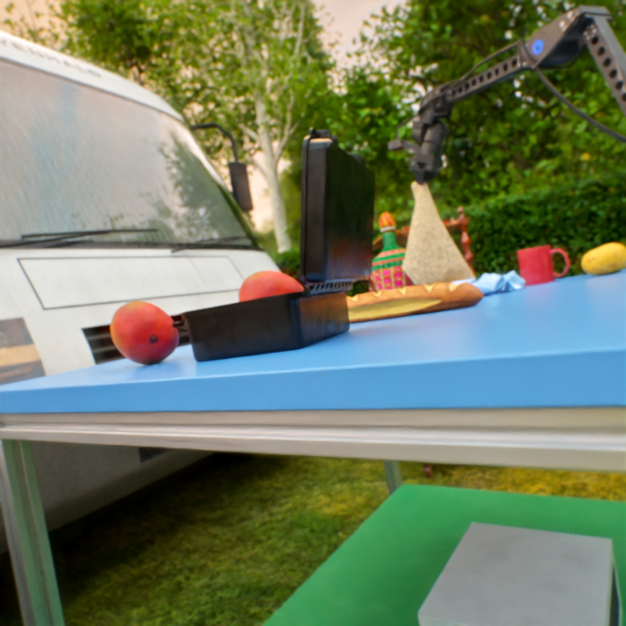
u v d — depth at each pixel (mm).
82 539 2345
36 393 624
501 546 1016
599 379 268
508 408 307
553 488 2069
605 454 280
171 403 476
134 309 669
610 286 746
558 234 3653
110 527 2402
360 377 353
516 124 8298
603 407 278
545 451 298
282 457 3046
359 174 618
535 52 1023
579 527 1314
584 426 284
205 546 2063
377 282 1543
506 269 3884
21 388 655
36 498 755
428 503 1605
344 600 1165
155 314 677
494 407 303
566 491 2003
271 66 9214
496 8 8589
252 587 1652
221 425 468
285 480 2692
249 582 1724
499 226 3802
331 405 370
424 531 1428
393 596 1149
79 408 571
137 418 526
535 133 7992
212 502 2532
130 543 2204
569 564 919
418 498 1655
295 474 2732
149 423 517
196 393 454
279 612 1160
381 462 2726
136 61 13316
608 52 907
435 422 336
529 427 302
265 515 2248
